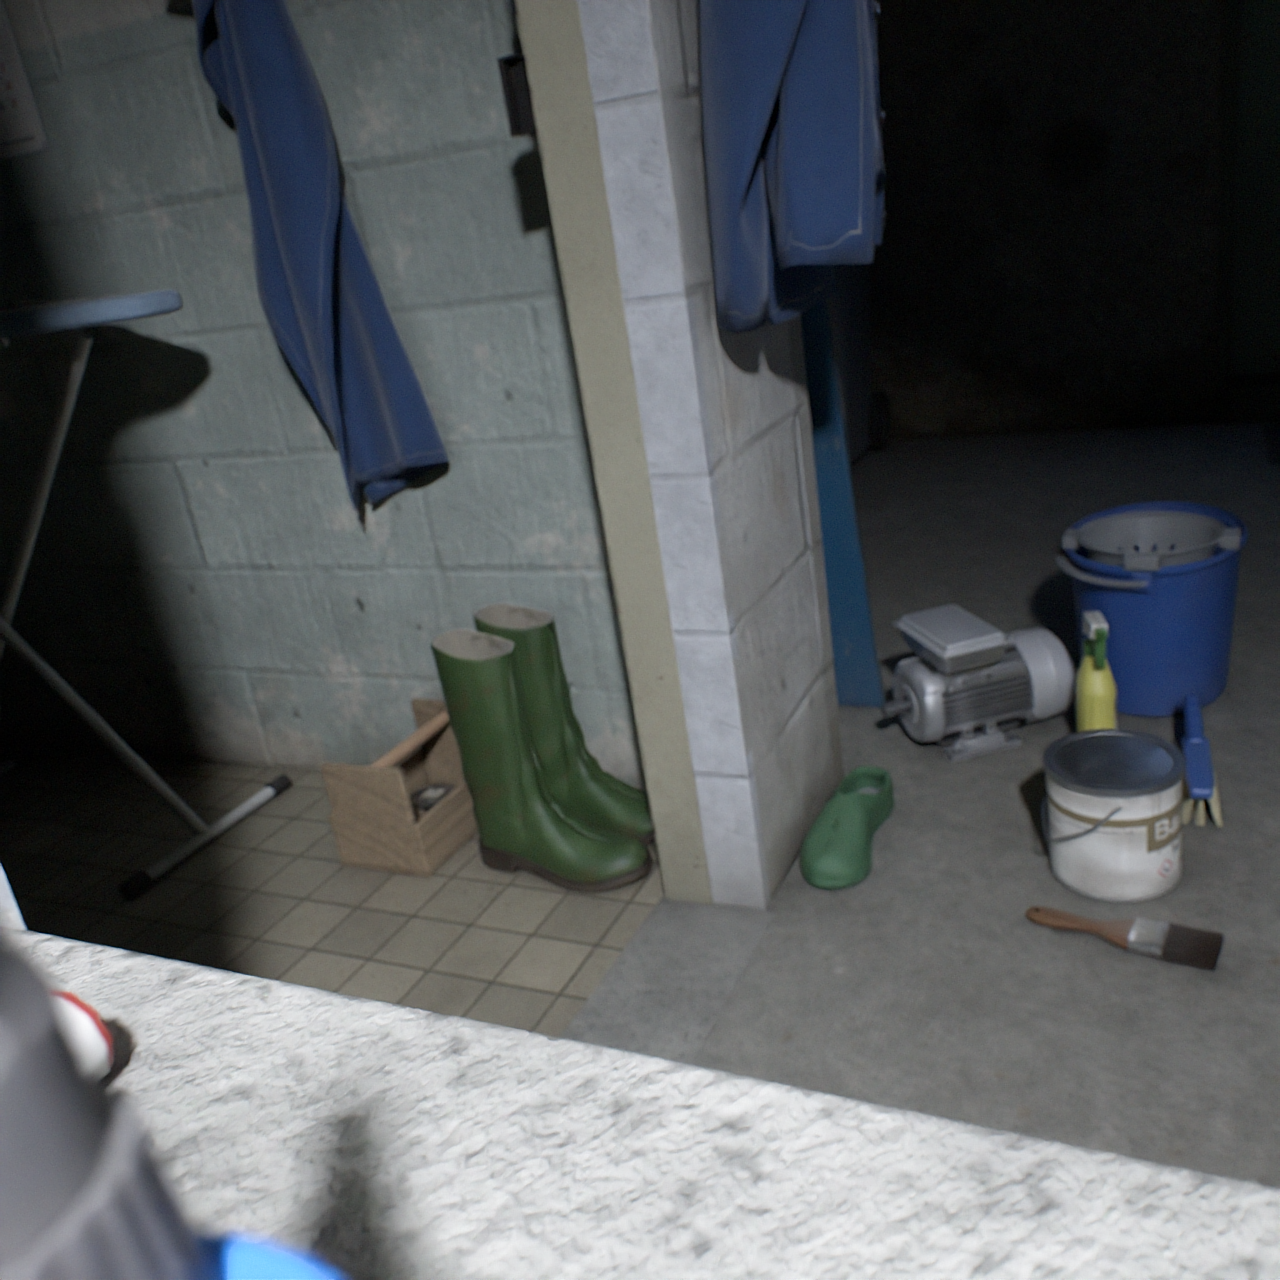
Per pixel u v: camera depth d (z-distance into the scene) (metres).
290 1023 0.196
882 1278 0.135
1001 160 3.621
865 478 3.629
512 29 1.475
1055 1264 0.133
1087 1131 1.123
